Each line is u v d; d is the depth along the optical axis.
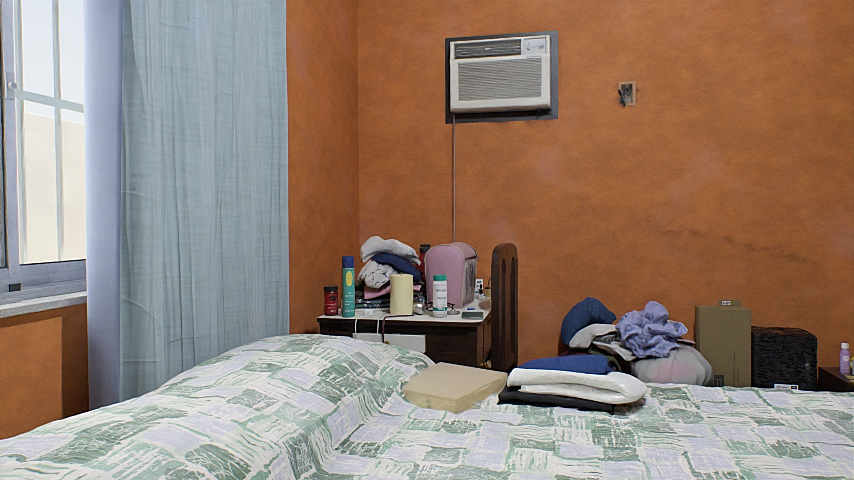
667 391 1.629
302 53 2.727
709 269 3.101
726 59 3.055
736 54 3.044
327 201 3.020
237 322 1.961
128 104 1.474
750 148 3.043
